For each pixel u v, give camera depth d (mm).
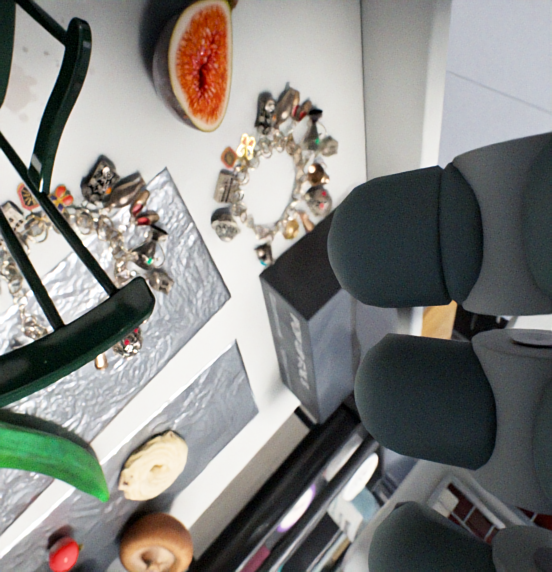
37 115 206
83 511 357
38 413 283
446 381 94
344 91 339
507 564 87
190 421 400
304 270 365
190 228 297
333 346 385
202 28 221
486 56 713
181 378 364
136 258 271
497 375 89
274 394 484
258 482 2601
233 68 265
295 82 302
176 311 324
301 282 358
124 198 244
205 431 424
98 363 288
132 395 334
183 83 215
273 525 541
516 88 704
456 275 80
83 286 263
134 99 233
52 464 281
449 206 78
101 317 118
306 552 765
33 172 135
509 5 646
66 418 300
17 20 186
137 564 404
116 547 412
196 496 470
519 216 72
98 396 311
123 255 267
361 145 385
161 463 384
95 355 114
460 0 696
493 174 74
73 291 260
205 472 460
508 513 366
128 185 245
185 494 453
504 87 718
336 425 588
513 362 86
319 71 312
